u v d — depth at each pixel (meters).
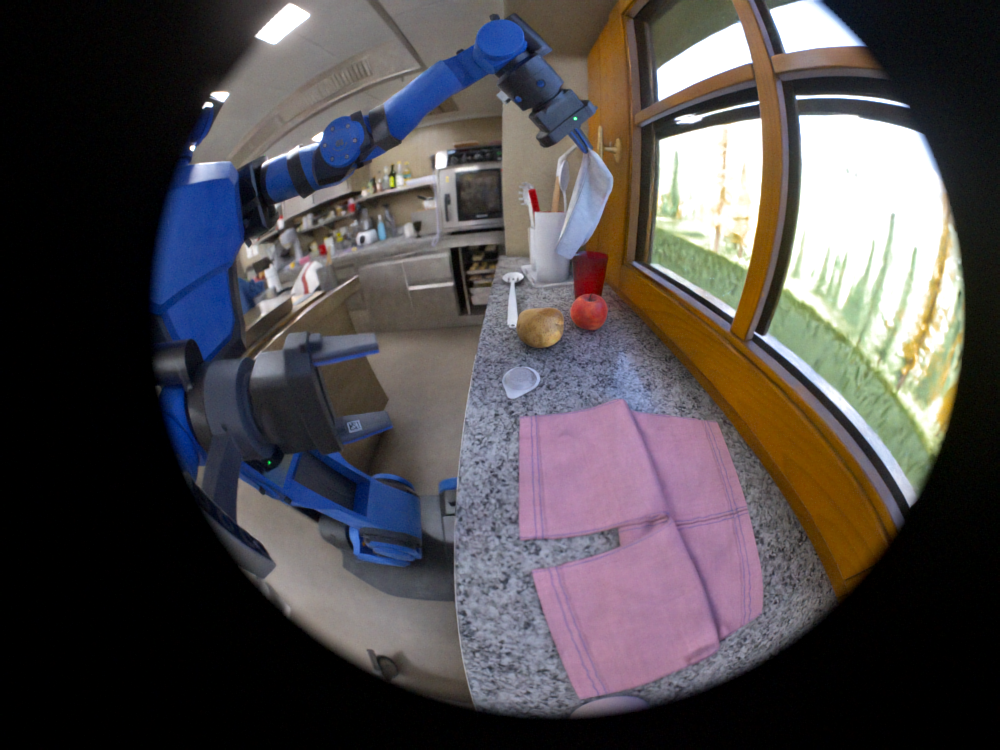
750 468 0.166
